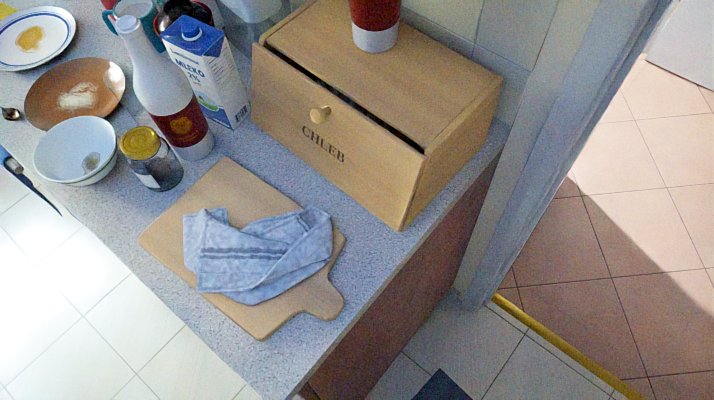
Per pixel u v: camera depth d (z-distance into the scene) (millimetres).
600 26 628
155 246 788
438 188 816
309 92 760
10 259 1808
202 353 1615
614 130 2011
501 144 901
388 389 1540
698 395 1502
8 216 1901
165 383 1571
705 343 1578
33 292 1741
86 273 1770
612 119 2039
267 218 798
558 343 1589
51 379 1589
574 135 807
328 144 792
